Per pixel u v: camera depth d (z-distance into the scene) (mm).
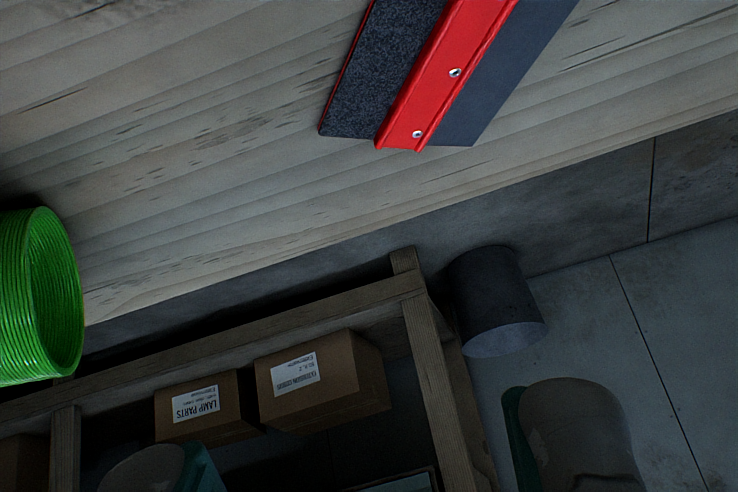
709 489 2269
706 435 2332
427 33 268
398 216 392
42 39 242
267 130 305
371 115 304
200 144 305
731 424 2324
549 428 77
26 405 2492
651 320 2531
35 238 334
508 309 2275
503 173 374
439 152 345
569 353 2568
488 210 2199
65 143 289
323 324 2274
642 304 2564
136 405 2574
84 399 2430
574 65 308
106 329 2396
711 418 2348
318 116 303
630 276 2618
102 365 2650
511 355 2628
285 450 2745
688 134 2041
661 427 2381
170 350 2407
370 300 2255
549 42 292
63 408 2446
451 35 267
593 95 330
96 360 2600
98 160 302
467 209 2167
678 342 2474
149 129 291
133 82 267
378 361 2516
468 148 347
